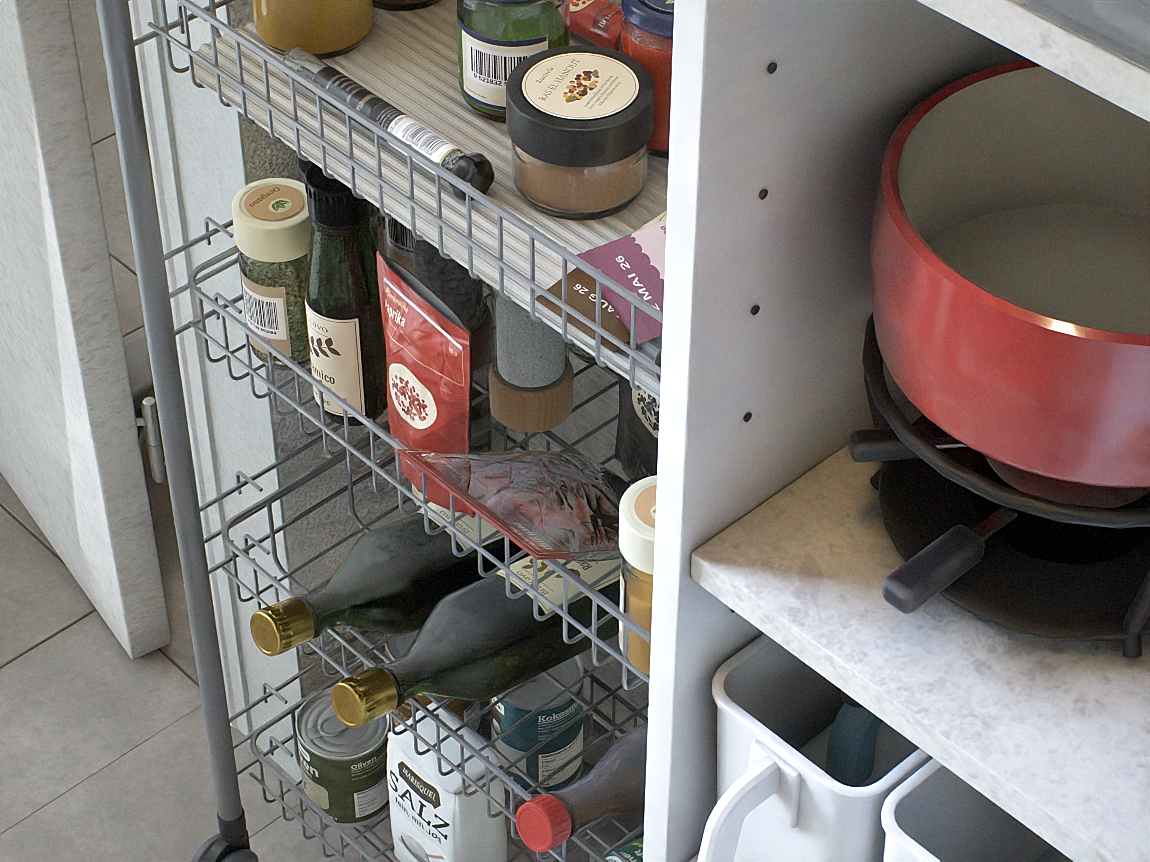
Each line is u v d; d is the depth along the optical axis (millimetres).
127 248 2590
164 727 2093
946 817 1202
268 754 1934
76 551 2164
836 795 1155
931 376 1008
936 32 1060
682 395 1071
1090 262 1109
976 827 1237
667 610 1168
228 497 1874
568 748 1877
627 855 1765
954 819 1211
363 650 1984
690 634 1181
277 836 2007
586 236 1317
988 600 1092
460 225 1324
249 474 1824
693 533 1133
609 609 1337
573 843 2003
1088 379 957
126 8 1413
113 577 2079
